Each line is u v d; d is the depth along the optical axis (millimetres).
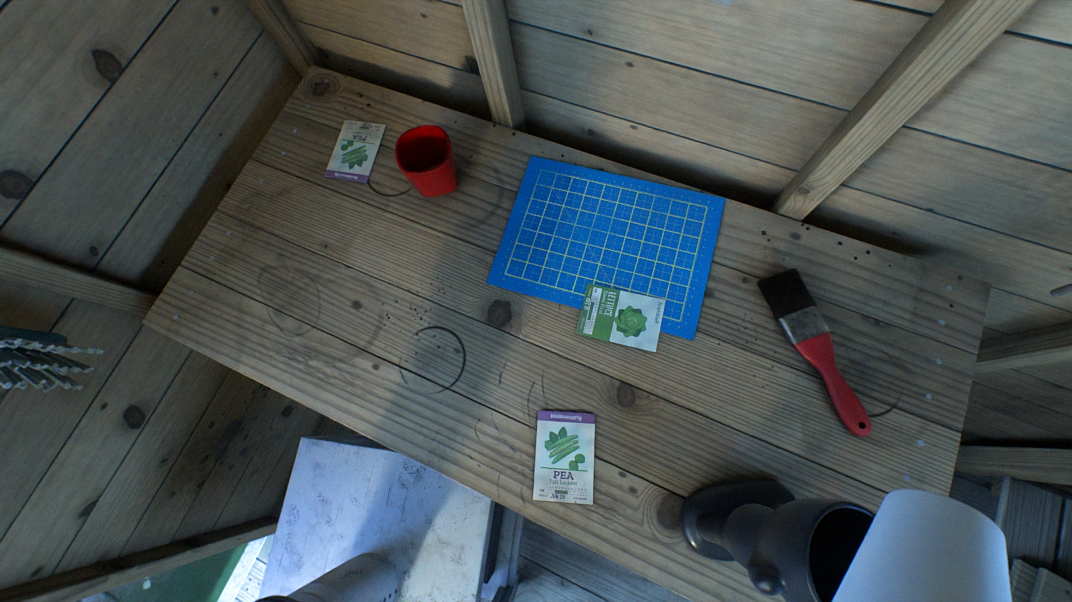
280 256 698
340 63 850
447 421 604
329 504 692
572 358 612
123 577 885
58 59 555
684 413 579
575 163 695
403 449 599
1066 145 437
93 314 700
